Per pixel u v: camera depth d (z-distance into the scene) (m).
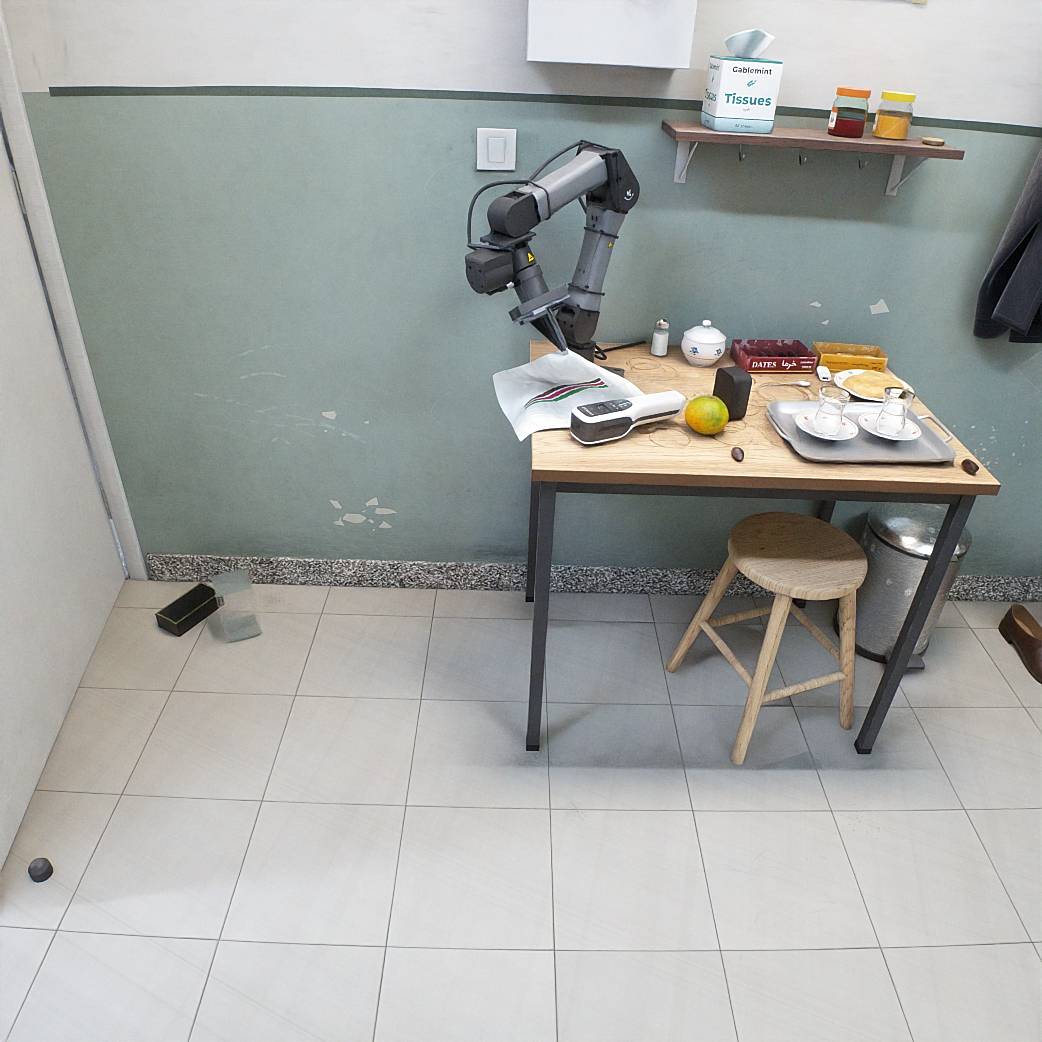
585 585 2.206
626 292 1.760
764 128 1.442
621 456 1.362
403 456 1.990
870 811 1.633
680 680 1.946
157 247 1.695
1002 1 1.433
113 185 1.621
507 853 1.529
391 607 2.140
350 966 1.329
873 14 1.452
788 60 1.499
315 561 2.157
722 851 1.546
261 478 2.024
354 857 1.507
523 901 1.445
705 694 1.908
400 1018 1.261
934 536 1.840
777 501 2.069
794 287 1.753
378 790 1.641
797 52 1.491
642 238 1.694
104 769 1.649
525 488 2.044
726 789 1.674
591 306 1.540
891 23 1.460
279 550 2.151
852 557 1.637
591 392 1.502
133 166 1.601
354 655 1.978
